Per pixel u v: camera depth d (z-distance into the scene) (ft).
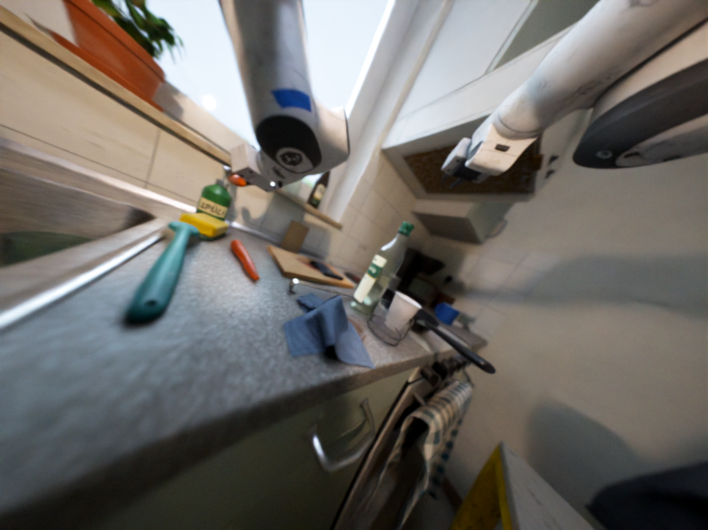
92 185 1.232
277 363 0.553
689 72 0.687
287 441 0.661
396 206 3.258
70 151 1.307
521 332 2.947
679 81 0.689
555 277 2.882
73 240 1.140
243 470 0.569
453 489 3.118
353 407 0.925
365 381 0.779
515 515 0.944
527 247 3.169
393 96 2.502
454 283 3.733
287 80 0.594
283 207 2.121
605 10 0.731
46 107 1.233
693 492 2.004
